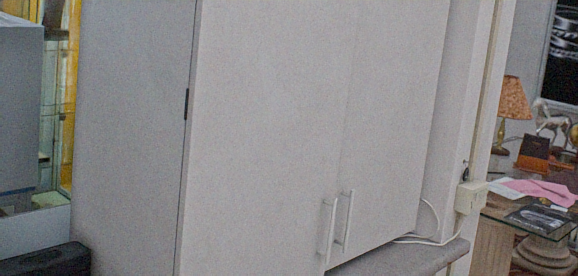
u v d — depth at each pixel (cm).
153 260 118.5
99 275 132.4
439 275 184.9
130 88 121.0
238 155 118.8
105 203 129.3
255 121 120.4
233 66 113.4
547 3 494.5
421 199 183.7
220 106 112.9
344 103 140.8
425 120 174.4
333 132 139.8
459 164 180.1
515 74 514.6
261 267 130.2
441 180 180.4
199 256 116.2
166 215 114.9
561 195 302.6
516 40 512.9
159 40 114.0
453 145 177.4
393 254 170.8
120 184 125.0
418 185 178.9
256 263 128.8
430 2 163.9
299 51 126.0
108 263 129.7
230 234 121.3
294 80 126.6
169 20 111.7
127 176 123.2
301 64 127.2
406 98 163.9
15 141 214.3
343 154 146.5
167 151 113.8
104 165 128.8
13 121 212.5
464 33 173.8
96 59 129.1
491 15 177.1
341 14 133.8
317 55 130.5
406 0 154.6
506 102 367.8
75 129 136.3
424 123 174.3
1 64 205.6
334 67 135.5
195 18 106.9
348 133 146.4
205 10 106.1
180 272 113.3
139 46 118.4
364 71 146.5
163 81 113.7
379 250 172.3
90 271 135.0
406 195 174.5
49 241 137.3
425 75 169.4
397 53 156.2
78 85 134.6
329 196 143.4
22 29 208.8
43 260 126.6
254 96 118.9
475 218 197.7
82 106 133.8
